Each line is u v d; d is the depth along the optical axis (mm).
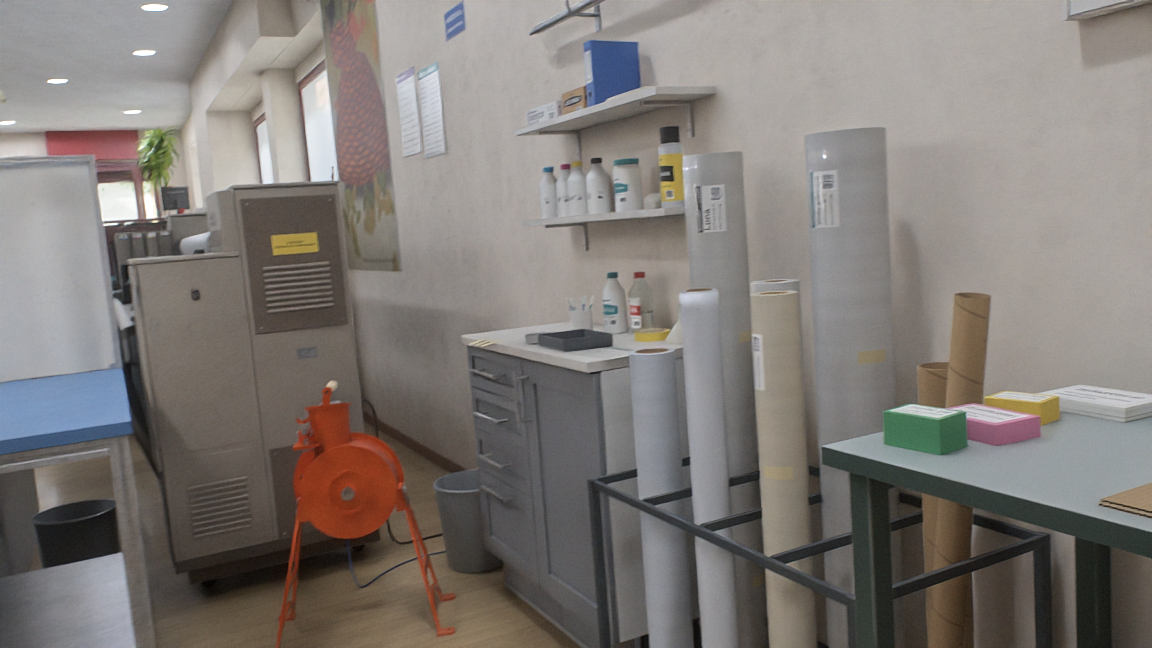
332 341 3372
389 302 5417
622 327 2803
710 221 2163
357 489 2886
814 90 2092
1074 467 1136
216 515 3215
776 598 1800
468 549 3322
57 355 3099
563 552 2601
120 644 2411
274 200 3242
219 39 8511
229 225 3180
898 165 1901
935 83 1796
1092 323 1570
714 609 1990
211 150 10165
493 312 3982
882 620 1316
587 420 2352
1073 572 1659
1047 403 1351
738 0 2290
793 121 2165
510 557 2955
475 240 4070
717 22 2374
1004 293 1715
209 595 3325
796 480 1762
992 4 1667
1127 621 1580
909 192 1884
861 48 1953
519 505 2834
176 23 8239
